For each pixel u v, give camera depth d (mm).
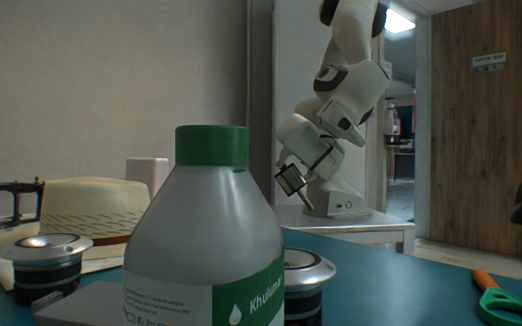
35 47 1042
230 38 1559
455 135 3003
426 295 417
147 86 1293
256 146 1594
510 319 335
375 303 397
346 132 717
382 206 2261
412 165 9592
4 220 773
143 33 1278
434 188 3139
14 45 1004
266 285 144
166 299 126
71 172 1117
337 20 943
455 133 3003
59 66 1088
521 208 1809
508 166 2705
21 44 1016
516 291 428
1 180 987
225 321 125
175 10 1368
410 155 9633
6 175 996
